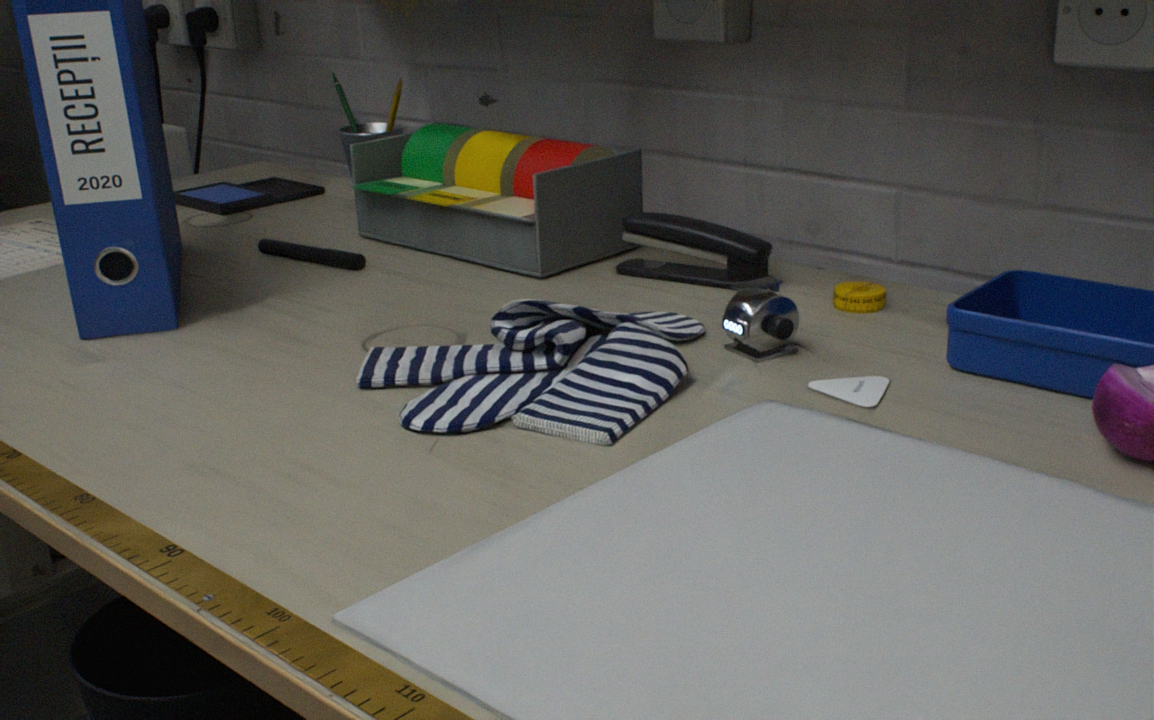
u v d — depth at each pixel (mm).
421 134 1290
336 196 1493
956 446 764
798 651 555
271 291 1125
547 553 646
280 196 1490
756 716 512
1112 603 583
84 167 964
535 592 610
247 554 663
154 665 1679
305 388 893
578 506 697
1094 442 763
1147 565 615
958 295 1051
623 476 731
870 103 1113
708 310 1033
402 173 1299
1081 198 1008
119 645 1628
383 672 553
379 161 1291
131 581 651
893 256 1146
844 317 1005
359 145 1268
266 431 821
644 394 840
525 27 1375
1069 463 737
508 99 1429
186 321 1050
